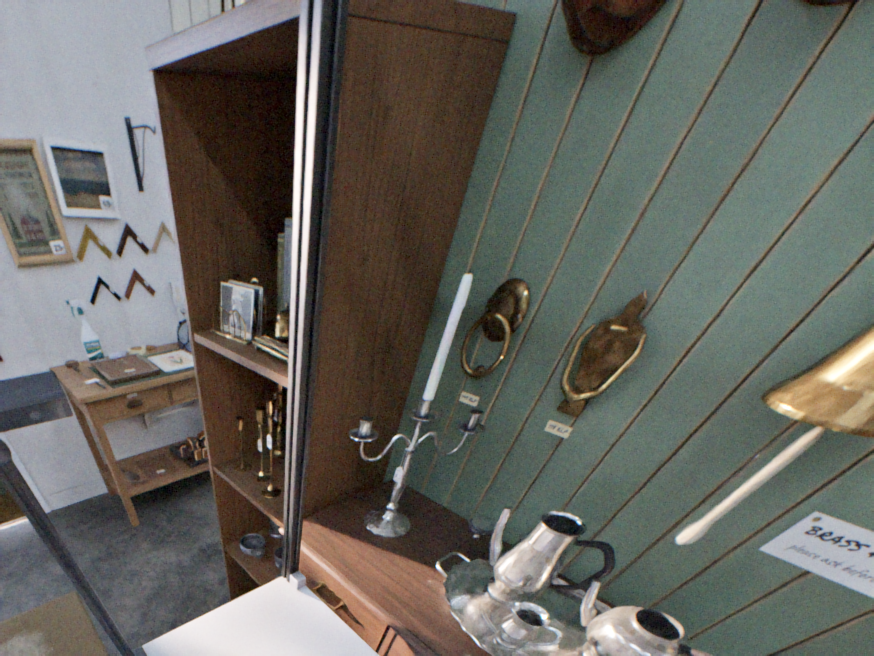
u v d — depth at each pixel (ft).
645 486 2.079
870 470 1.492
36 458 7.487
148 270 6.490
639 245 1.696
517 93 1.777
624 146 1.603
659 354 1.803
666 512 2.056
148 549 7.456
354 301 2.162
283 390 3.681
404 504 3.241
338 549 2.874
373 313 2.289
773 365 1.559
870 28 1.140
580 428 2.191
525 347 2.222
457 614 2.435
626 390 1.956
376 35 1.448
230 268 2.930
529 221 1.958
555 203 1.846
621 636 1.914
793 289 1.443
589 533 2.412
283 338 2.636
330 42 0.928
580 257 1.864
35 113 4.783
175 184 2.434
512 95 1.793
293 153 2.670
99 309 6.471
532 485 2.562
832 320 1.408
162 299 6.888
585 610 2.155
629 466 2.091
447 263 2.344
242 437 4.071
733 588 1.981
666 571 2.180
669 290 1.687
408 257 2.167
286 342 2.657
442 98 1.719
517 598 2.450
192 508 8.331
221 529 4.856
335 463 3.049
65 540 7.670
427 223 2.092
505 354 2.257
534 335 2.160
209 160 2.448
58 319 6.255
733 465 1.778
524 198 1.926
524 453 2.502
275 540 5.173
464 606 2.478
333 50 0.934
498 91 1.824
